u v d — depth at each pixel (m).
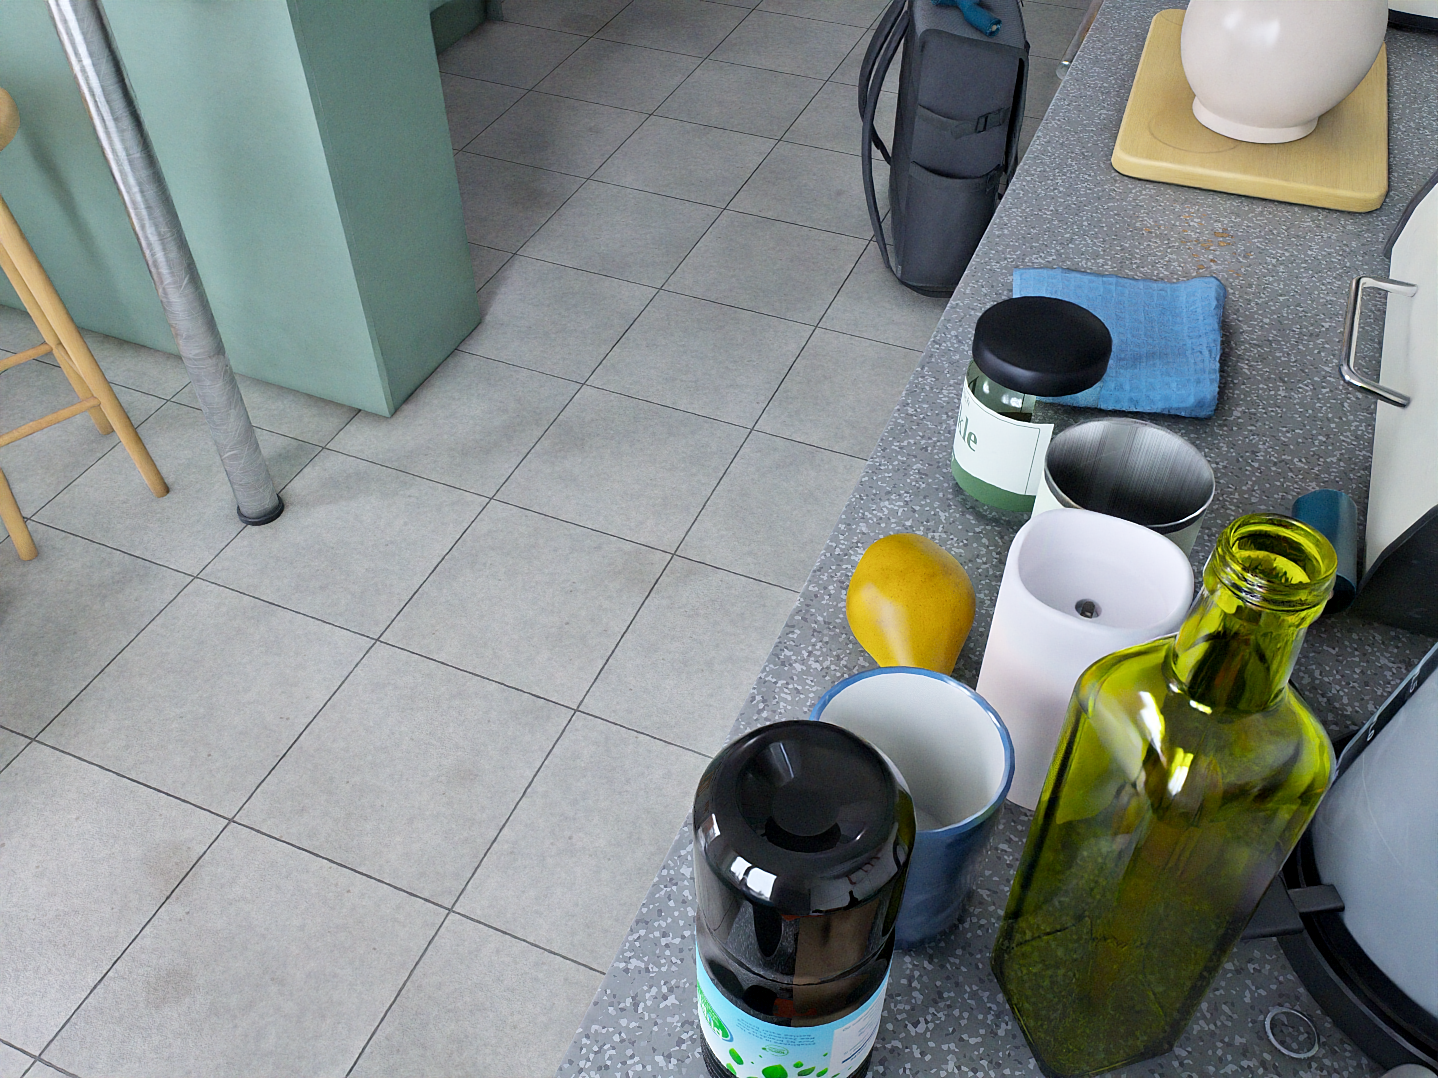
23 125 2.081
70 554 1.975
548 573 1.941
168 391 2.265
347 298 2.044
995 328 0.660
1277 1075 0.496
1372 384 0.714
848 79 3.138
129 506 2.052
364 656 1.825
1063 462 0.620
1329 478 0.741
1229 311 0.861
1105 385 0.775
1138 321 0.816
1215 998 0.518
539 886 1.561
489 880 1.568
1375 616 0.657
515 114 3.015
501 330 2.394
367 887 1.562
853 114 3.007
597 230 2.646
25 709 1.762
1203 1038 0.506
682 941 0.536
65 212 2.188
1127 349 0.798
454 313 2.313
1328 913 0.514
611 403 2.236
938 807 0.564
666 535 1.999
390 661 1.818
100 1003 1.461
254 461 1.947
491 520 2.025
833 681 0.635
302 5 1.729
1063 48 3.253
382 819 1.631
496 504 2.052
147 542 1.993
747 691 1.776
